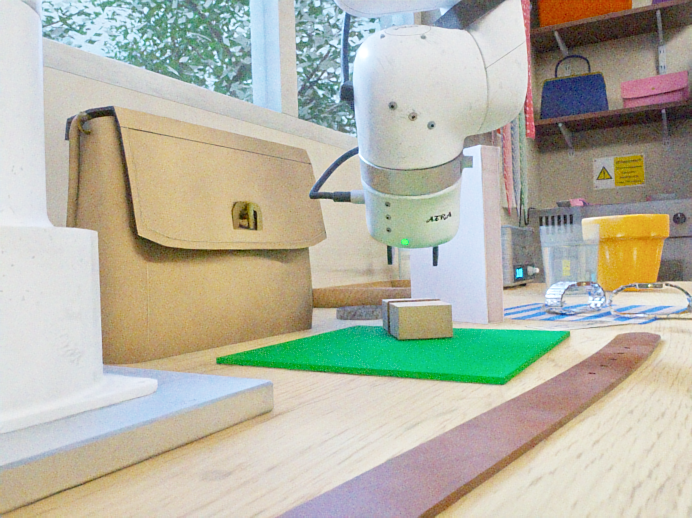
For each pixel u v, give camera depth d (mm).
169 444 230
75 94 655
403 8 408
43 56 691
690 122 2400
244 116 1008
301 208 612
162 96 851
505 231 1176
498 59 392
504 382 329
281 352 449
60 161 637
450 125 402
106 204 450
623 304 783
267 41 1117
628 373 335
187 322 486
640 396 290
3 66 238
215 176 515
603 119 2370
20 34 247
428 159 408
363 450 225
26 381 220
